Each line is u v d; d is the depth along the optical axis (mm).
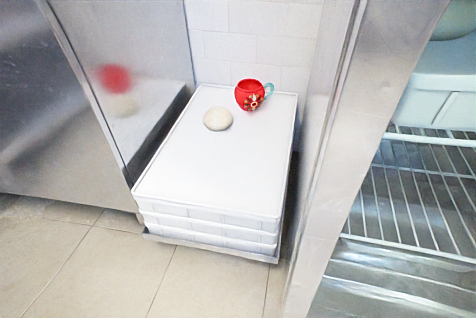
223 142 906
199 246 853
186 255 968
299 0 919
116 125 705
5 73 605
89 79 598
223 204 728
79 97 606
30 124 697
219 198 742
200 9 998
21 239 1025
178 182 783
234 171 813
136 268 938
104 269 938
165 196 748
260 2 945
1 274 944
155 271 930
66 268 944
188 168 822
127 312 846
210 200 737
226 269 932
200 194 752
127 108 740
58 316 849
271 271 927
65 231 1041
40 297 887
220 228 781
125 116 736
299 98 1151
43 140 730
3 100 659
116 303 864
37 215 1093
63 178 833
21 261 969
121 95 709
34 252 988
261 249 813
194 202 723
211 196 747
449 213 786
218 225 766
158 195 750
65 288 900
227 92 1125
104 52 632
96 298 876
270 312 841
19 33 535
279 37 1006
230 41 1051
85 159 750
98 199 877
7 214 1100
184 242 854
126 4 689
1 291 910
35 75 591
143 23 765
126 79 721
